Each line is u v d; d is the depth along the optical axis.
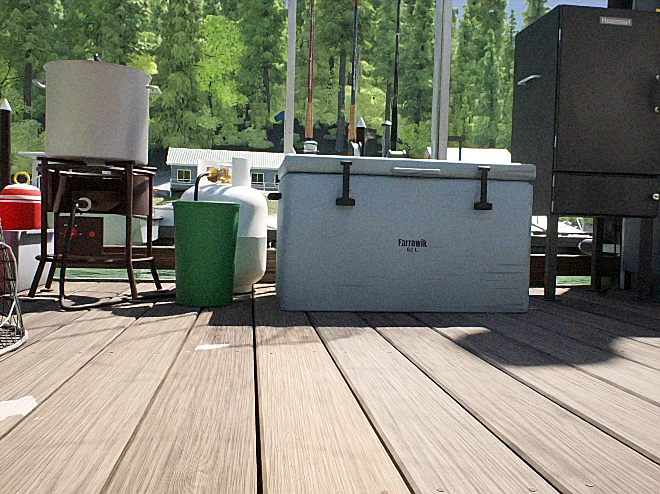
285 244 1.660
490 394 0.898
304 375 0.976
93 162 1.869
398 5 2.253
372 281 1.685
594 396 0.901
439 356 1.148
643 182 2.086
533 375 1.019
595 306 1.955
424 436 0.711
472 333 1.402
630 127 2.066
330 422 0.750
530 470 0.620
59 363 1.014
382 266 1.687
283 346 1.197
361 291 1.681
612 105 2.054
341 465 0.618
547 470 0.622
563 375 1.025
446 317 1.636
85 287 2.108
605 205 2.070
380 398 0.861
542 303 1.998
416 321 1.556
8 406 0.781
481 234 1.722
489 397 0.882
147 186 1.886
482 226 1.721
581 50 2.031
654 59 2.068
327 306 1.670
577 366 1.094
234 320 1.489
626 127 2.064
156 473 0.586
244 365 1.031
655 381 0.999
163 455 0.631
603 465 0.639
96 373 0.955
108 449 0.645
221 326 1.401
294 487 0.564
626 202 2.080
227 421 0.743
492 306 1.735
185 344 1.190
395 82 2.272
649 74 2.068
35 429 0.699
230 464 0.613
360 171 1.670
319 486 0.568
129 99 1.784
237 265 1.989
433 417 0.782
